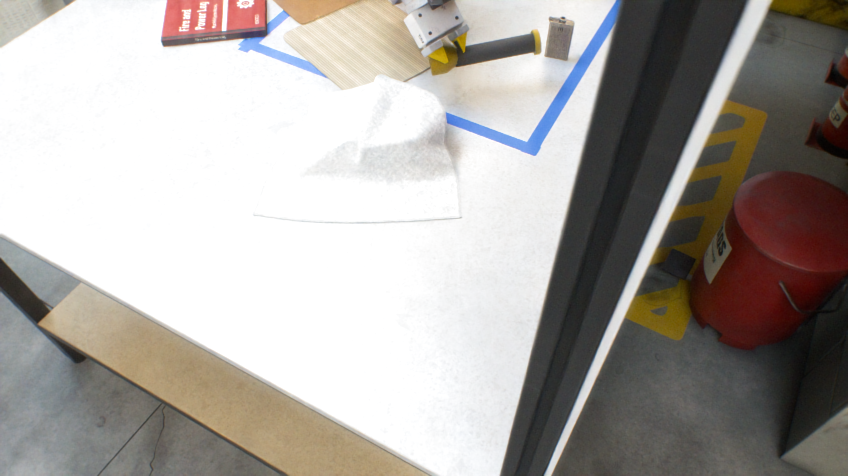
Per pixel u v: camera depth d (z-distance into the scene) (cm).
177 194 103.3
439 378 82.6
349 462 134.6
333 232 97.9
